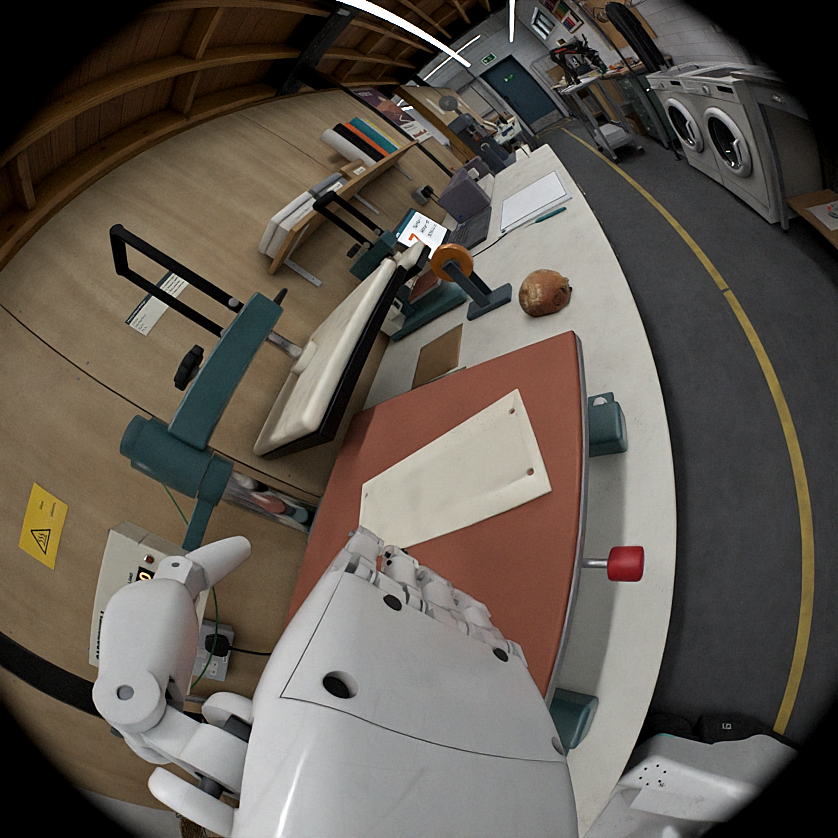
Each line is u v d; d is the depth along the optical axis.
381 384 0.863
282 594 0.612
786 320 0.523
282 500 0.460
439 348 0.707
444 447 0.277
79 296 0.345
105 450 0.395
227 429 0.609
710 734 0.197
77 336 0.351
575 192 0.590
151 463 0.314
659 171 1.323
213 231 0.609
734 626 0.402
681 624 0.547
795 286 0.472
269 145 0.742
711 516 0.637
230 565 0.085
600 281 0.409
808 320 0.424
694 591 0.571
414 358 0.783
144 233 0.460
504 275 0.649
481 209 1.031
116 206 0.379
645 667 0.154
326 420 0.372
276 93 0.985
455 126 1.249
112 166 0.325
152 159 0.426
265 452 0.574
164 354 0.516
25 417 0.244
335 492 0.410
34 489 0.245
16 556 0.167
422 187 1.310
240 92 0.833
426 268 1.143
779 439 0.502
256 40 0.492
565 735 0.139
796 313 0.477
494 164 1.691
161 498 0.473
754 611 0.371
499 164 1.465
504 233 0.757
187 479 0.348
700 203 0.974
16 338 0.213
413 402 0.366
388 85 2.491
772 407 0.550
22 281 0.200
